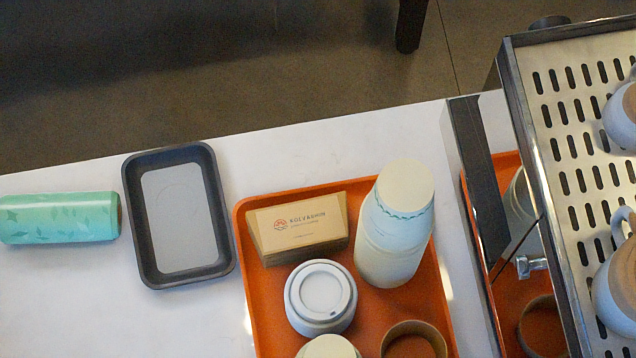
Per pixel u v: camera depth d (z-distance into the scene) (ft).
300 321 4.767
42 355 4.991
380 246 4.433
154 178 5.224
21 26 8.757
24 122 8.522
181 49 8.704
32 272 5.102
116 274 5.102
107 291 5.079
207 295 5.076
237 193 5.218
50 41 8.720
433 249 5.083
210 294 5.077
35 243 5.064
